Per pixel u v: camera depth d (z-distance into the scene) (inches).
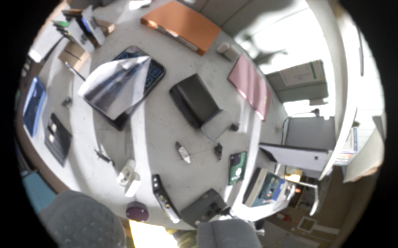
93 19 2.00
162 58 7.89
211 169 10.07
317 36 3.93
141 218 5.46
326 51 4.33
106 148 5.95
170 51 8.17
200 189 9.51
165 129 8.15
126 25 5.82
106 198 5.41
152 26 6.87
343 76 2.60
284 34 7.19
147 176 7.37
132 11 5.69
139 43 6.80
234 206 11.93
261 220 71.75
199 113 7.75
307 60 7.77
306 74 9.60
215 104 8.41
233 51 9.79
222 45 9.28
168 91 8.24
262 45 10.68
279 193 14.73
